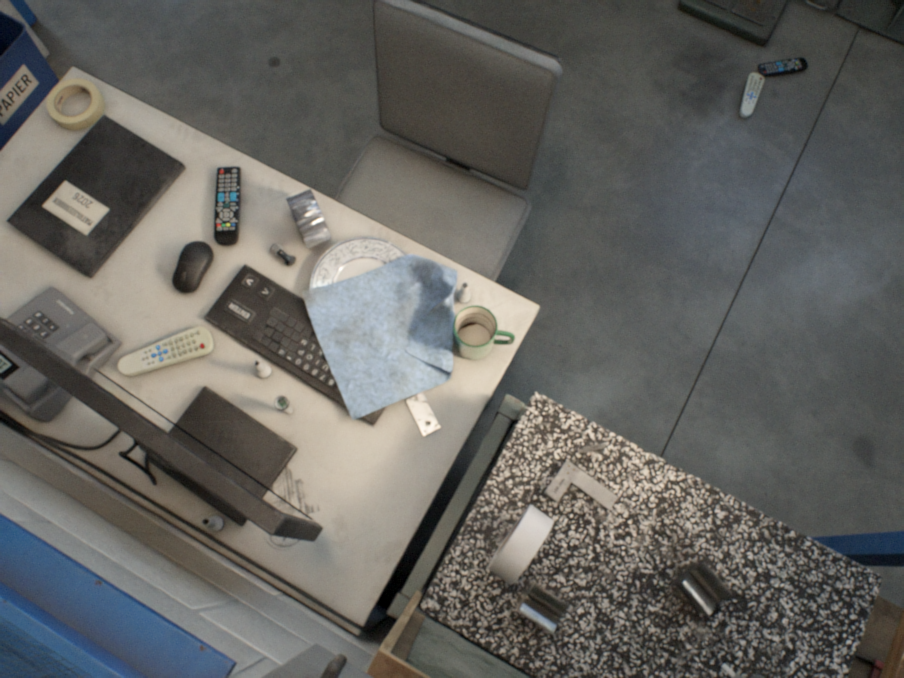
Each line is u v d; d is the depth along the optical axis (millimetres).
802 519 2032
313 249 1437
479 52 1435
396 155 1829
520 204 1801
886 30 2509
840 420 2117
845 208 2321
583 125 2397
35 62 2091
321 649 587
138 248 1433
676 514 1149
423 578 1220
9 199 1461
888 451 2092
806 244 2281
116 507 1159
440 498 2036
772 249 2275
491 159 1721
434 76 1555
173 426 1123
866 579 1124
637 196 2322
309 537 1112
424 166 1815
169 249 1433
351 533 1279
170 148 1500
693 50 2491
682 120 2408
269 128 2377
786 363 2166
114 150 1475
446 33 1437
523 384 2135
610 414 2113
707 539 1139
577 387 2135
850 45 2518
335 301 1385
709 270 2250
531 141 1601
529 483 1161
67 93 1524
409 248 1441
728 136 2392
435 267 1366
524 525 1033
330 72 2444
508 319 1400
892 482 2066
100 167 1463
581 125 2396
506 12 2526
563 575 1120
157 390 1349
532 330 2185
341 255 1418
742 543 1138
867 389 2145
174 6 2515
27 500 871
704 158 2367
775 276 2248
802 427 2109
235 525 1280
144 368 1338
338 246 1420
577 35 2502
